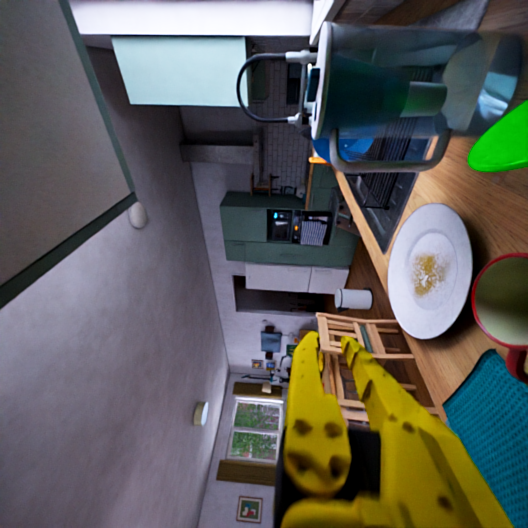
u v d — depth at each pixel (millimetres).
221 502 5626
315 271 4095
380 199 734
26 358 1471
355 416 1434
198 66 1314
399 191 614
